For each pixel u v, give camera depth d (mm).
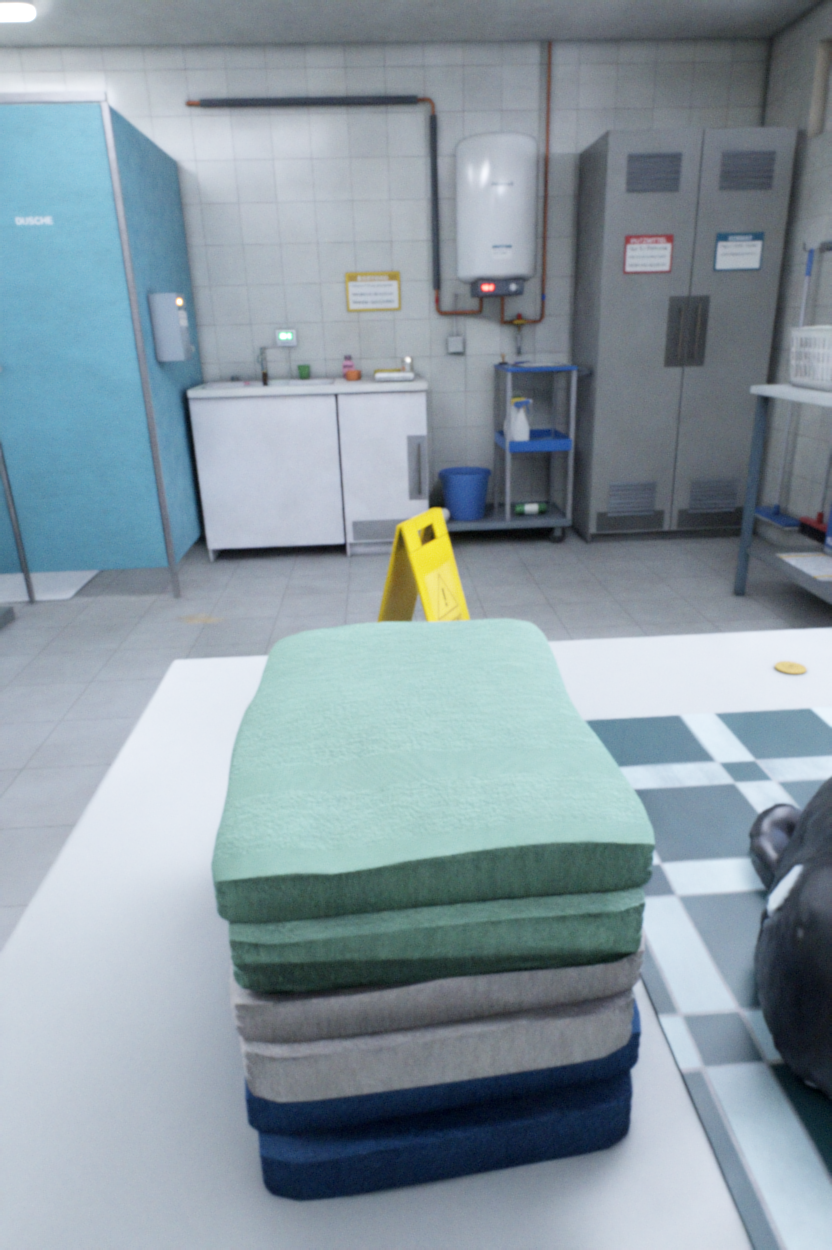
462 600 2777
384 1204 301
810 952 333
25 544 3596
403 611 2806
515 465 4769
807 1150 314
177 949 428
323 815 301
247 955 274
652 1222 293
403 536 2496
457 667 420
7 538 3581
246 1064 291
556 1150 315
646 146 3721
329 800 311
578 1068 319
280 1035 287
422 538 2701
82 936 440
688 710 672
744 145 3745
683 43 4052
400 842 285
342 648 455
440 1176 308
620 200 3796
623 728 642
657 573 3872
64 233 3163
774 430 4232
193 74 3971
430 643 455
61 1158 322
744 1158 312
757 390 3201
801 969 334
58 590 3868
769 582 3695
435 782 318
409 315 4434
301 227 4244
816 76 3705
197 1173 314
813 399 2795
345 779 324
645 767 585
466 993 290
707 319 4014
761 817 487
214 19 3607
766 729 634
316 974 283
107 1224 297
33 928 447
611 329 4003
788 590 3581
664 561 4059
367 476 4141
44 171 3084
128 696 2728
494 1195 303
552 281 4416
